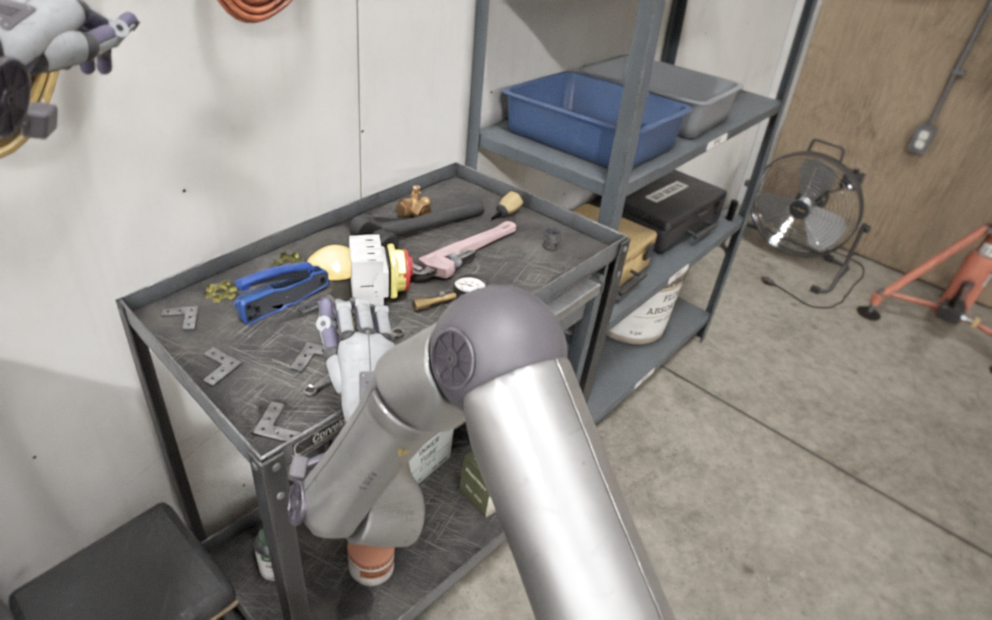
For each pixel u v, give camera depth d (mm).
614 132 1260
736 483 1754
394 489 640
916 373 2095
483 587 1539
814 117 2671
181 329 997
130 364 1179
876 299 2326
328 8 1097
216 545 1485
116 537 1169
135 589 1082
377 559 1365
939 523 1594
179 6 924
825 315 2389
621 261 1158
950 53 2180
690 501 1714
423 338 468
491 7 1356
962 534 1561
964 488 1683
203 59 993
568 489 374
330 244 1194
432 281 1088
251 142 1130
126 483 1307
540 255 1150
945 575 1469
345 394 724
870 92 2449
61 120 890
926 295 2489
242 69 1048
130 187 1016
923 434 1861
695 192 1887
